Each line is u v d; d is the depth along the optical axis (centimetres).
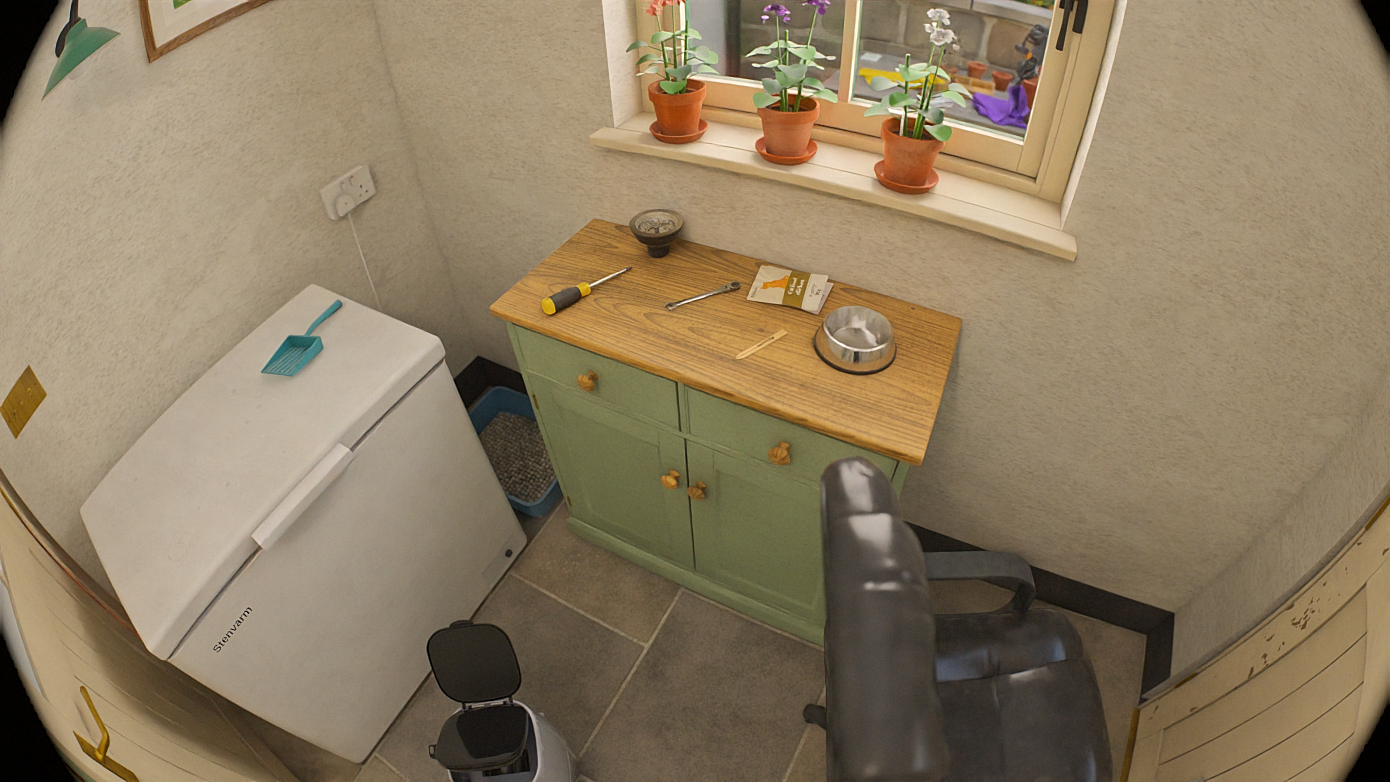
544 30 111.2
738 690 144.9
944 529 156.8
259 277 124.6
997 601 158.6
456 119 139.5
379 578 117.4
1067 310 100.0
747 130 117.9
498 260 170.2
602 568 171.0
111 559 74.3
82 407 84.8
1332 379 74.8
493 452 200.5
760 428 105.3
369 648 118.5
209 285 111.9
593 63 112.1
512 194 148.8
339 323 120.1
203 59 89.4
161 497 85.5
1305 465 87.6
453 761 88.1
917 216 103.5
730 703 142.5
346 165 137.8
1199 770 86.3
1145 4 61.3
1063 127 89.1
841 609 52.9
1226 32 56.2
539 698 142.8
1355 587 59.4
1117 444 112.0
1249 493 99.9
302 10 107.0
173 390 108.9
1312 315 71.9
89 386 86.0
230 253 114.8
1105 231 87.2
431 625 138.7
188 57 85.6
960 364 120.0
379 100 139.2
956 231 101.7
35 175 57.6
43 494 74.3
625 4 107.9
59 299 73.9
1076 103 85.2
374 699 123.1
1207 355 89.3
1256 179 66.7
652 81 121.5
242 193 112.7
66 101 59.0
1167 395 98.9
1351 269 62.1
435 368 118.5
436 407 121.3
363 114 136.4
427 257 176.4
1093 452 116.6
